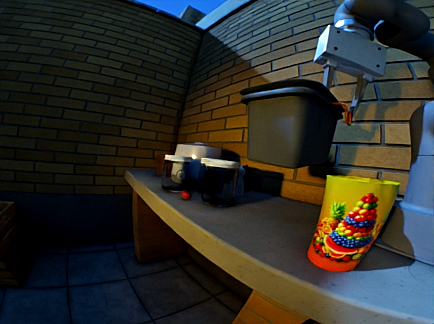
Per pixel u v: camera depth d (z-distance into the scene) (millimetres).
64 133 631
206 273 654
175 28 893
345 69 181
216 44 864
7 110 396
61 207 629
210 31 976
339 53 154
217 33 886
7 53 280
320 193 375
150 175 646
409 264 68
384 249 117
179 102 1047
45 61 457
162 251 736
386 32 113
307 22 382
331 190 131
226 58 758
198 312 358
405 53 170
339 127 351
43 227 542
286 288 98
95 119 728
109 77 724
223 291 511
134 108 860
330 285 80
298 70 445
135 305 342
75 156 682
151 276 566
